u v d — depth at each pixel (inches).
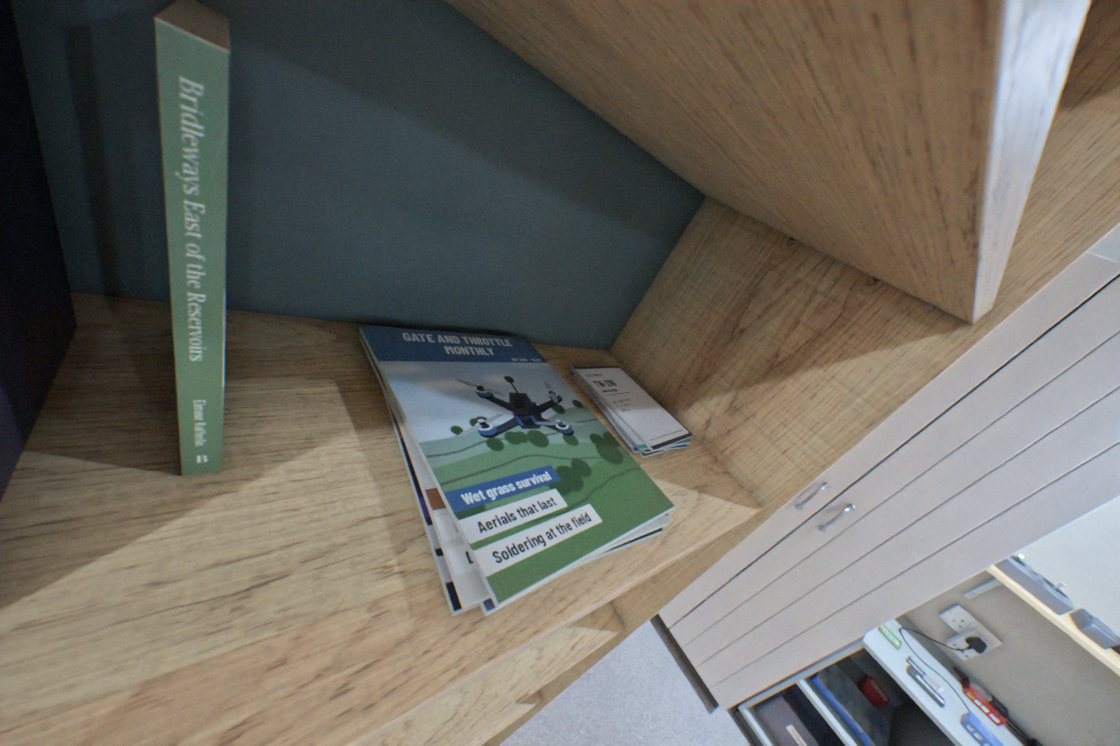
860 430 15.07
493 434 11.82
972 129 3.33
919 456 45.46
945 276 8.63
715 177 12.86
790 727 60.86
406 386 11.74
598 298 20.89
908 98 3.41
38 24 7.28
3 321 6.11
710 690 64.42
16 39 6.29
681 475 16.55
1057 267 11.55
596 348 23.92
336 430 10.23
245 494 7.93
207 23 5.39
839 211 8.31
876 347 14.73
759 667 58.63
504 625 8.22
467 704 17.01
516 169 13.87
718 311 19.43
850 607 50.27
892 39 2.86
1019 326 39.86
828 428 15.87
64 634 5.40
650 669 66.10
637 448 16.20
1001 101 2.94
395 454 10.49
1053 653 51.05
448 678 7.03
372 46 9.83
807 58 3.66
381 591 7.66
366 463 9.84
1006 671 54.08
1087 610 49.09
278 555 7.34
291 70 9.37
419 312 15.67
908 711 59.34
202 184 5.05
